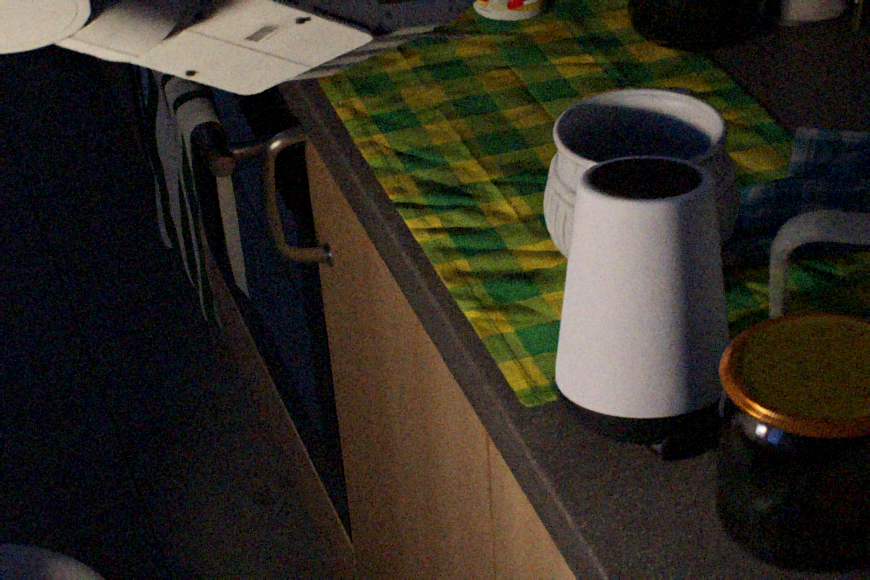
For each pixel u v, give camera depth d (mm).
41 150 2918
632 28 1353
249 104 1711
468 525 1334
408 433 1442
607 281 947
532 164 1220
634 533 954
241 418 2398
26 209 2792
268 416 2129
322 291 1619
